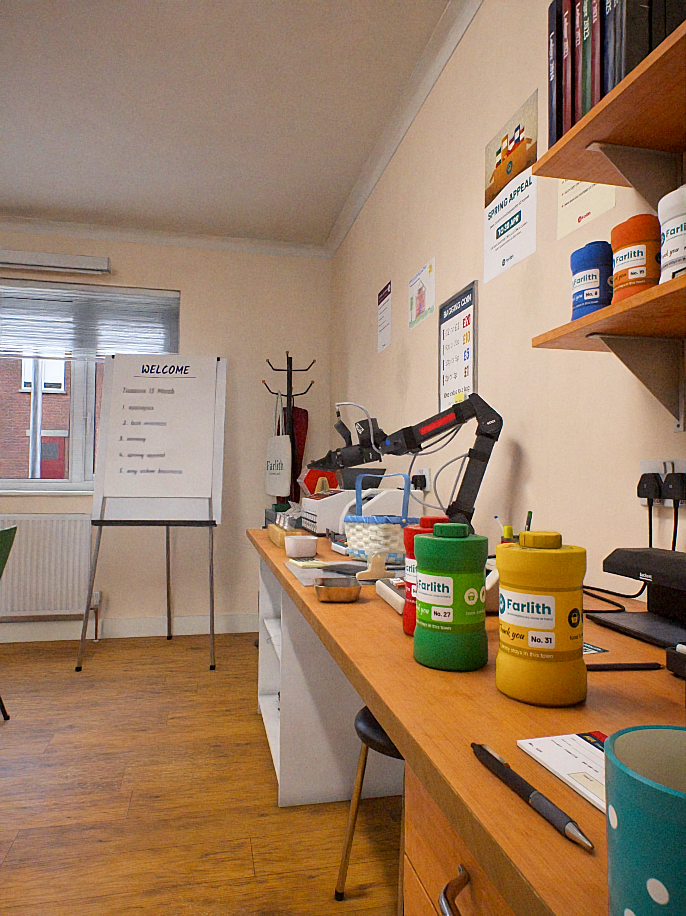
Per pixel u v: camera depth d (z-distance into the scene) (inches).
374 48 85.83
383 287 113.64
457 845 20.60
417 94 94.31
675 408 41.83
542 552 23.50
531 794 16.19
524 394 62.63
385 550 59.73
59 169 120.76
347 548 67.83
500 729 21.23
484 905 18.59
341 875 56.52
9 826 67.90
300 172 120.92
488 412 61.15
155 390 136.83
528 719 22.14
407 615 33.76
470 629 27.75
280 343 158.27
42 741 89.65
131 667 124.71
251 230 149.61
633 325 38.22
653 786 9.94
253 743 89.74
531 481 61.00
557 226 57.17
